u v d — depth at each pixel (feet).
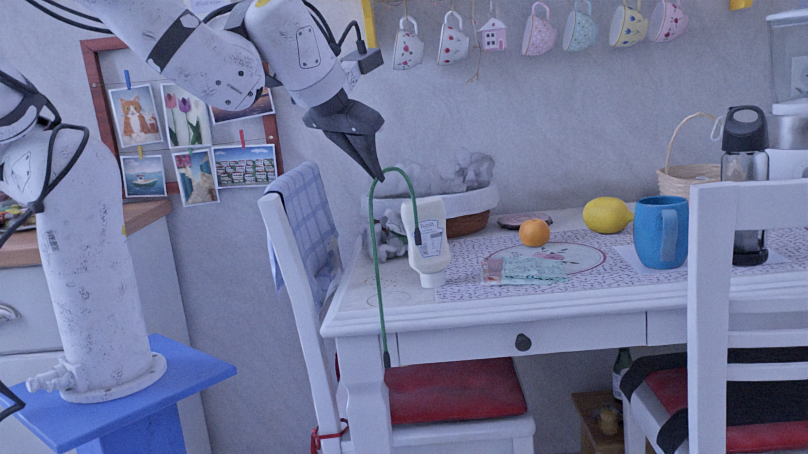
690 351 3.120
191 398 5.441
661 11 4.677
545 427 5.688
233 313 5.508
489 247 4.235
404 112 5.066
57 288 2.489
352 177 5.200
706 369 3.083
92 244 2.465
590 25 4.515
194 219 5.318
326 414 3.912
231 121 5.029
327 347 5.560
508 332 3.357
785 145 4.491
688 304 3.062
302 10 2.529
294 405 5.701
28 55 5.037
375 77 5.008
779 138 4.520
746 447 3.389
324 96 2.702
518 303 3.292
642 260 3.517
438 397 4.147
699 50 4.898
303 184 4.542
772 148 4.579
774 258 3.468
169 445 2.761
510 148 5.112
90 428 2.339
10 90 2.241
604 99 5.003
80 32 4.985
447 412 4.012
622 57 4.925
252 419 5.745
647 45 4.899
